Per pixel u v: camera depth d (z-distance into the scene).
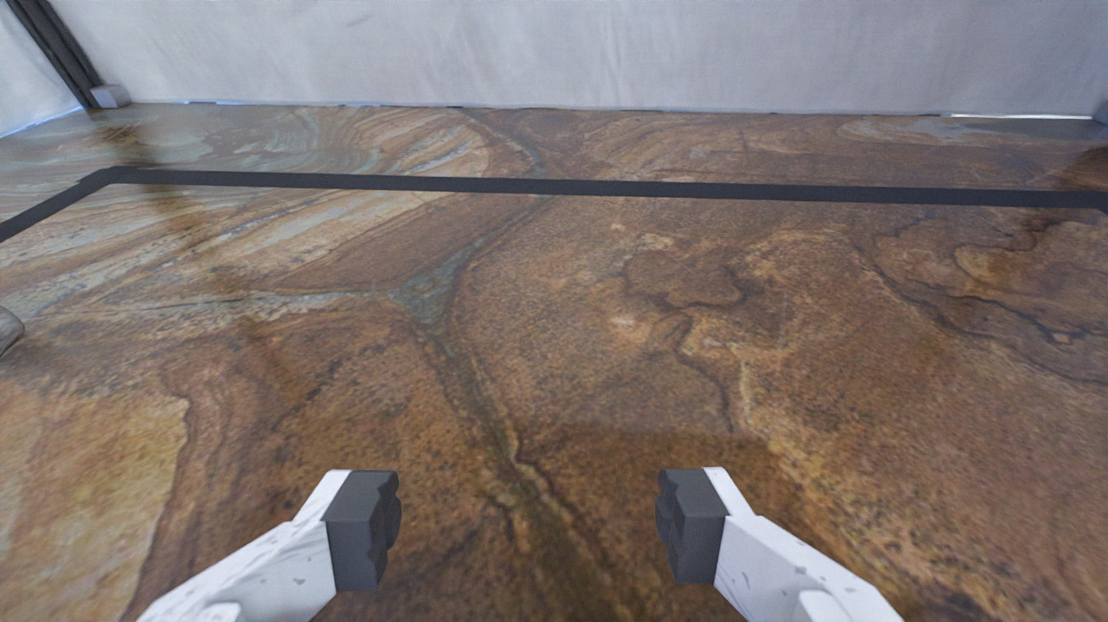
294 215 0.408
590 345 0.280
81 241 0.377
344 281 0.332
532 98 0.629
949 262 0.344
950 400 0.246
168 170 0.484
